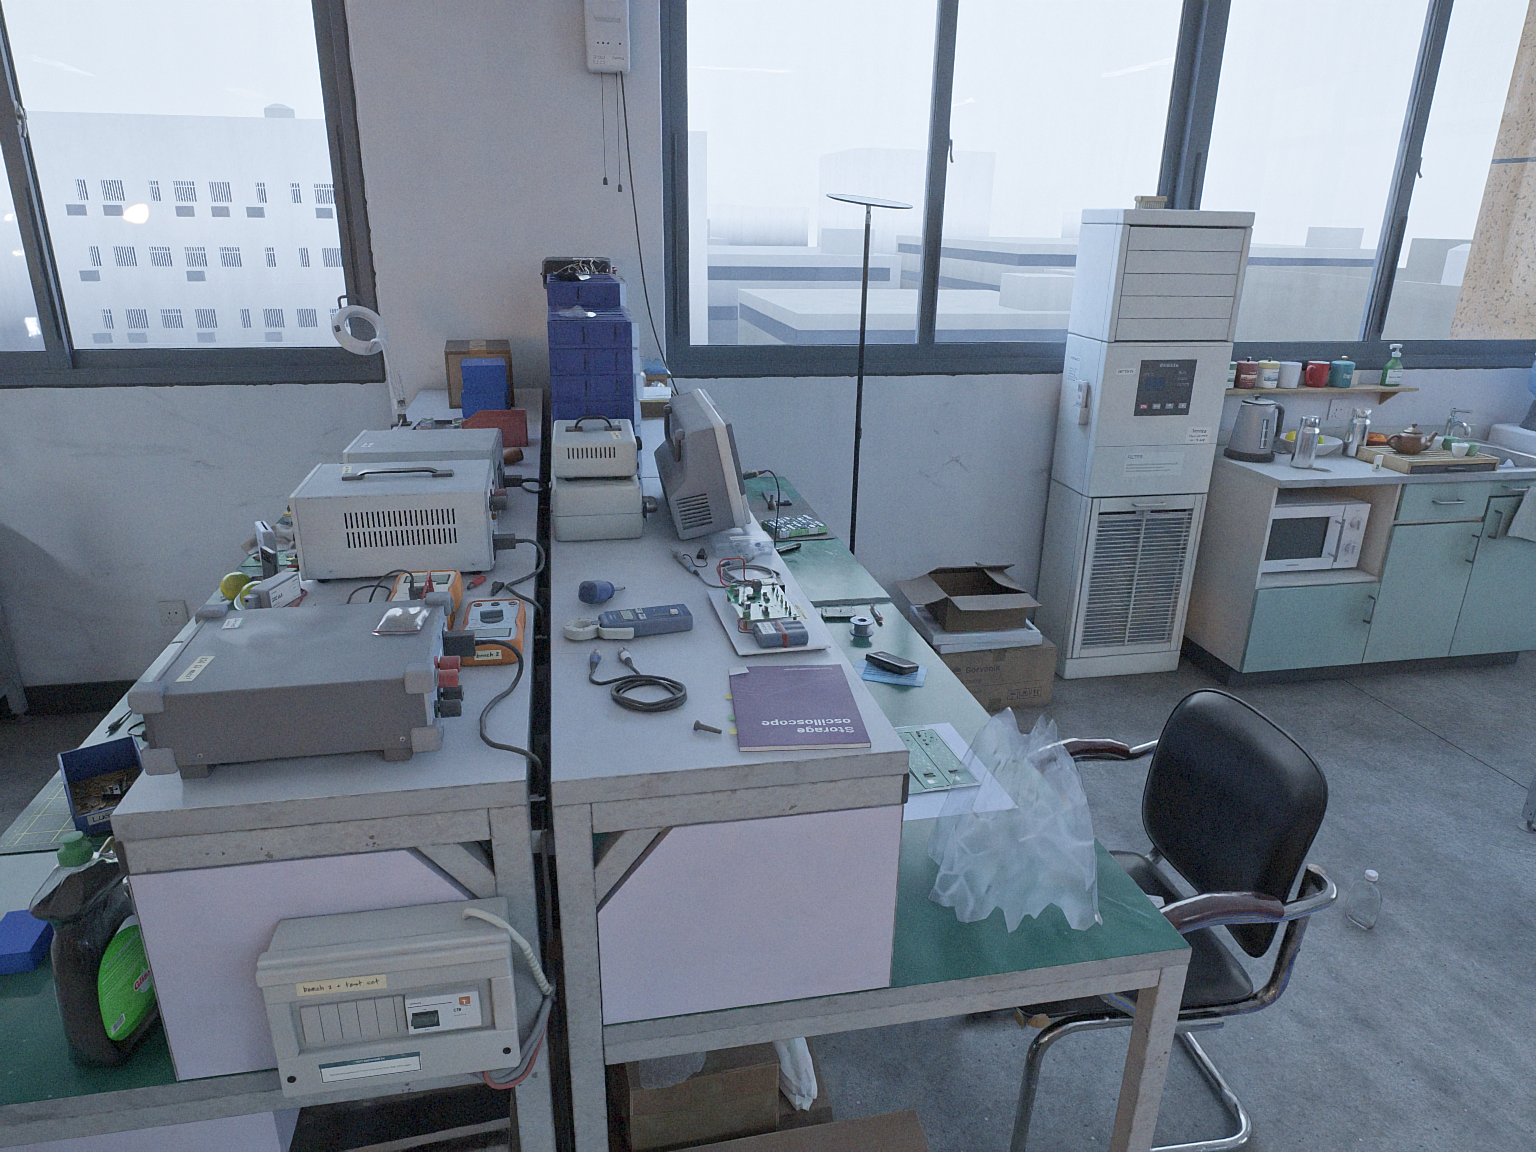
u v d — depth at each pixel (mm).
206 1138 1167
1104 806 3099
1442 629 3937
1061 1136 1976
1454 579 3863
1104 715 3671
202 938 1035
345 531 1548
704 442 1754
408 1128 1395
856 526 3906
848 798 1132
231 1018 1075
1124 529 3789
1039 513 4045
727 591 1510
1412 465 3649
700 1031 1204
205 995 1059
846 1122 1532
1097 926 1356
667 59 3220
